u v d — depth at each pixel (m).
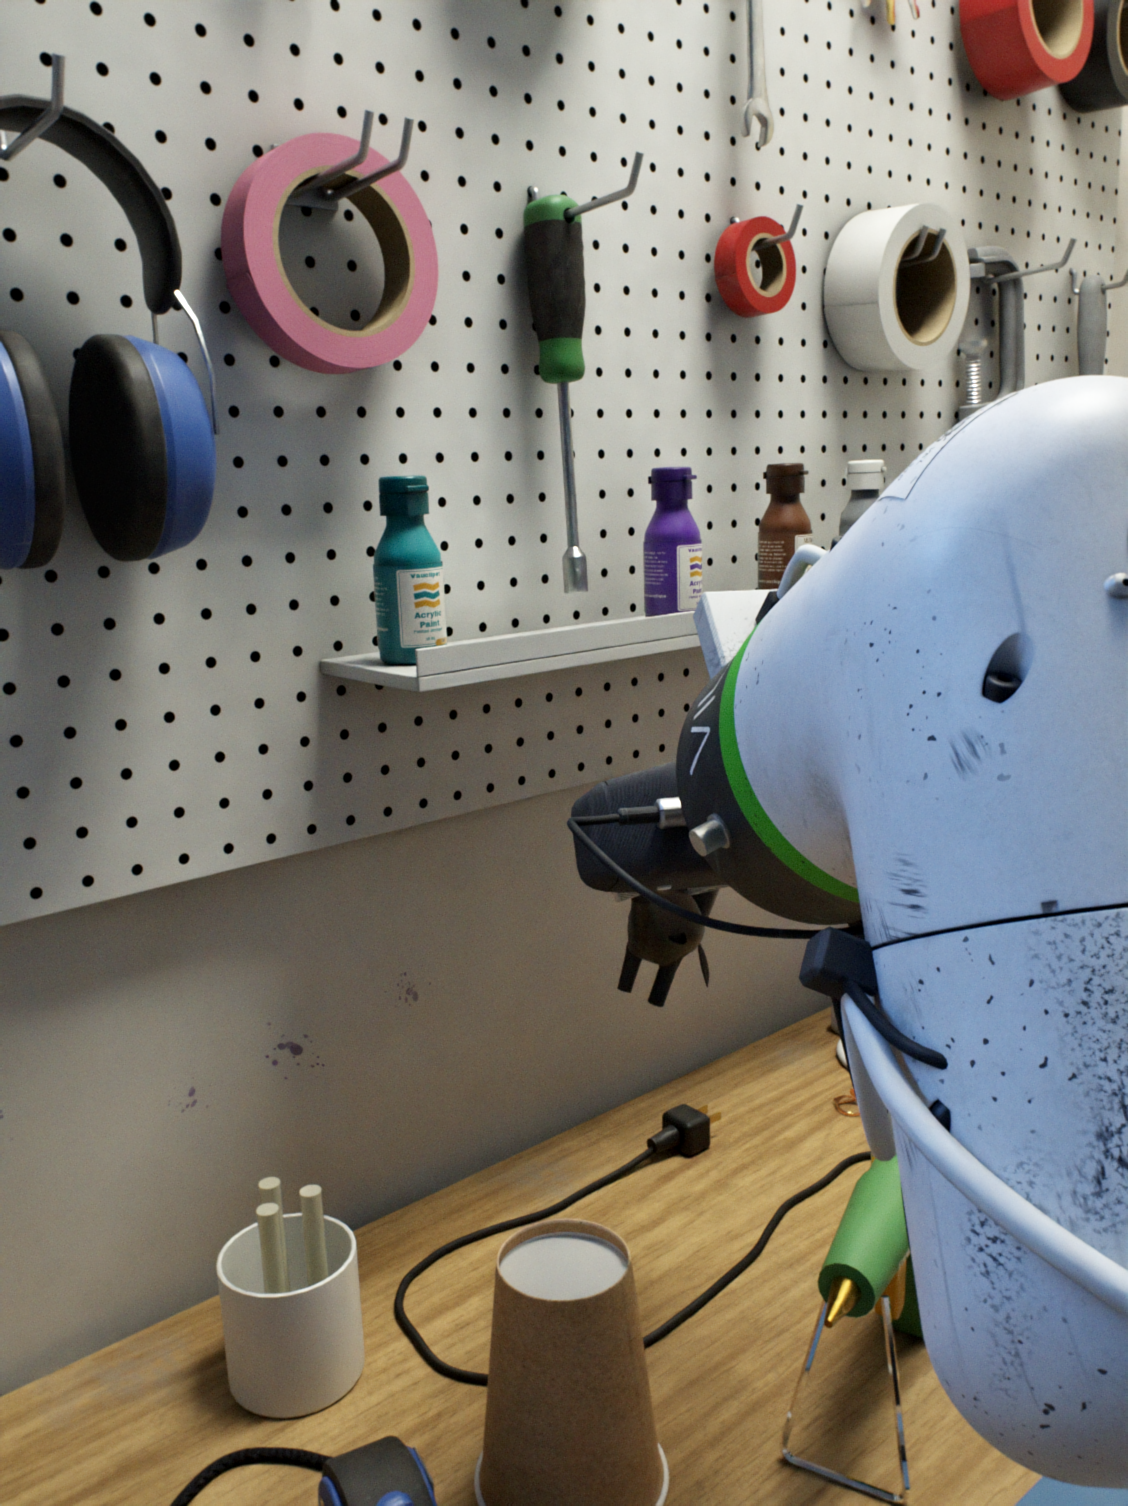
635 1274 0.720
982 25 0.948
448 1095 0.826
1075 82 1.065
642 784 0.466
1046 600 0.250
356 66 0.654
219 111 0.611
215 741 0.658
